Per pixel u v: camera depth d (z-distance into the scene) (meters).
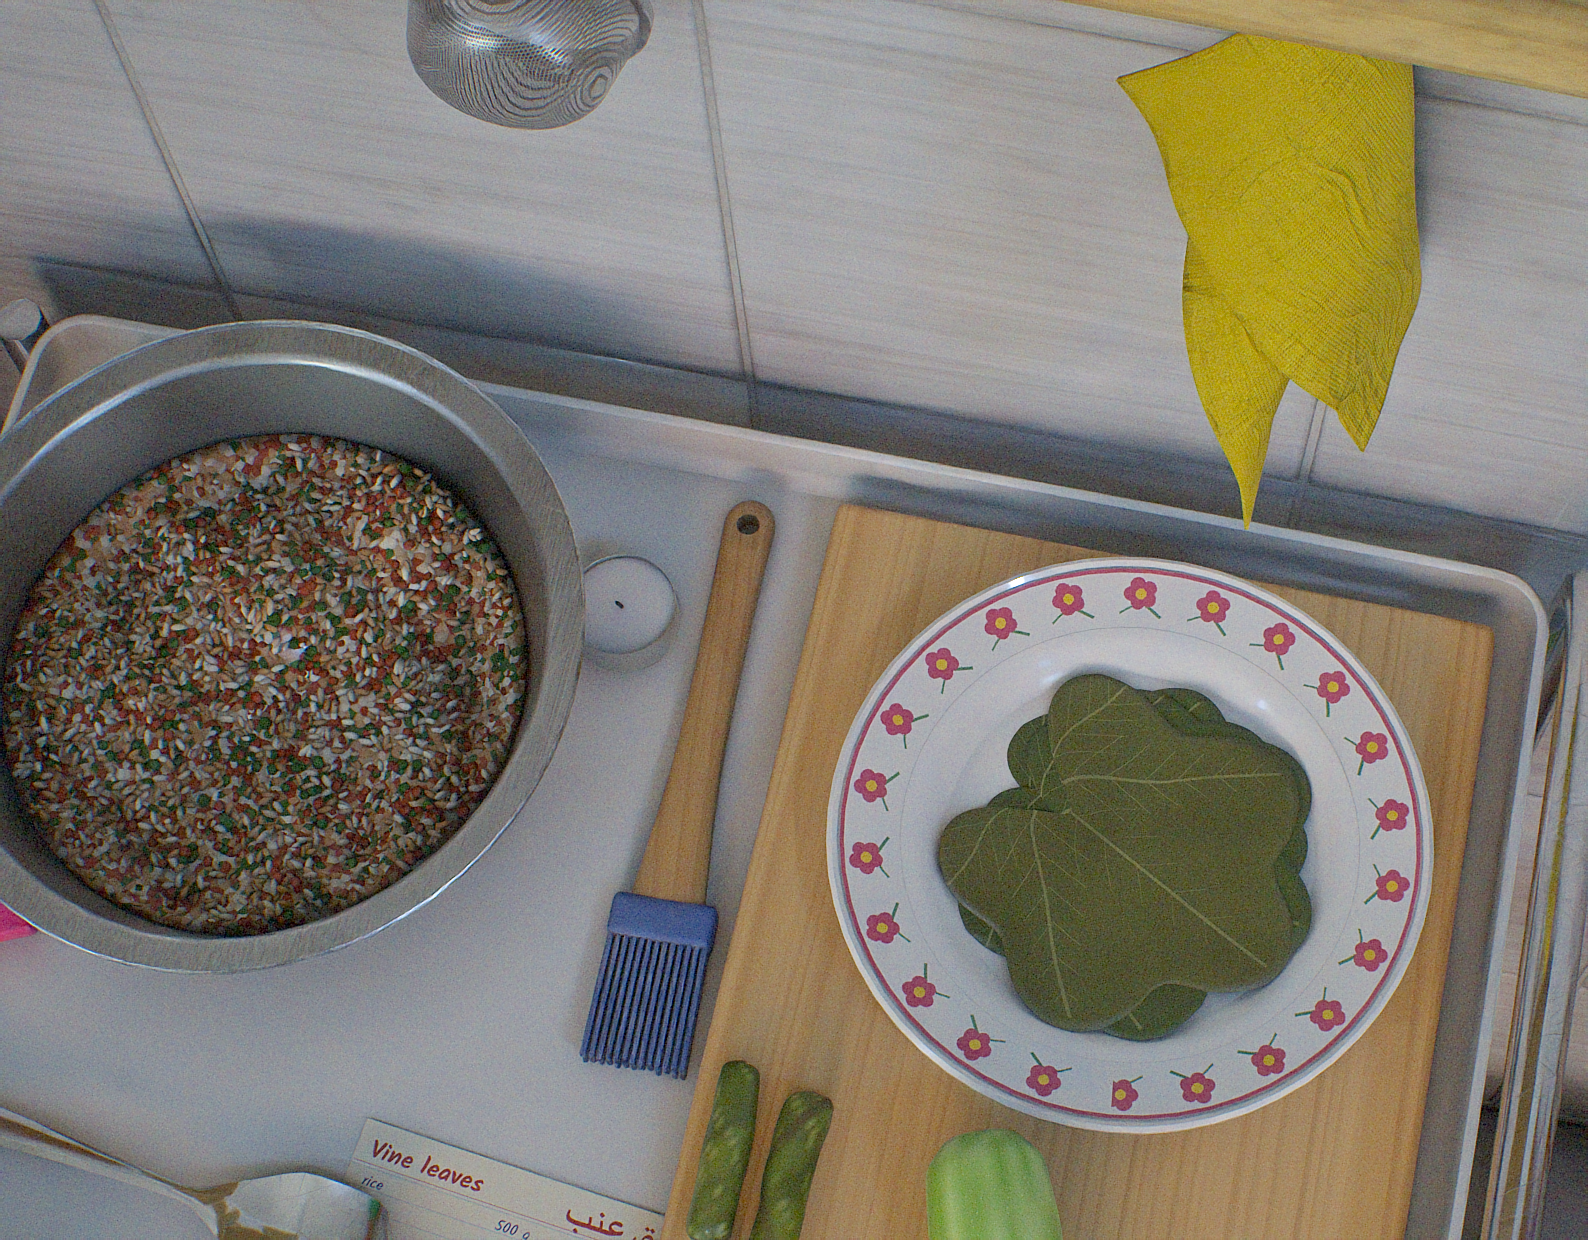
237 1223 0.906
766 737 0.982
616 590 0.986
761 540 1.000
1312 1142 0.916
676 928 0.944
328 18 0.848
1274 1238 0.904
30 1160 0.921
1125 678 0.969
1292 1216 0.907
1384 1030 0.931
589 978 0.949
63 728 0.918
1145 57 0.789
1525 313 0.874
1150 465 1.020
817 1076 0.921
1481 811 0.977
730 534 1.001
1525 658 0.993
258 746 0.932
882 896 0.927
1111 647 0.966
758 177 0.889
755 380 1.020
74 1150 0.909
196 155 0.941
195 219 0.987
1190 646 0.965
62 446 0.934
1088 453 1.021
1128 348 0.945
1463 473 0.978
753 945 0.937
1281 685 0.960
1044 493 0.993
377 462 0.963
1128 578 0.969
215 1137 0.925
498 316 1.010
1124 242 0.883
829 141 0.862
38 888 0.871
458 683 0.948
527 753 0.891
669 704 0.986
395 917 0.869
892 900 0.927
